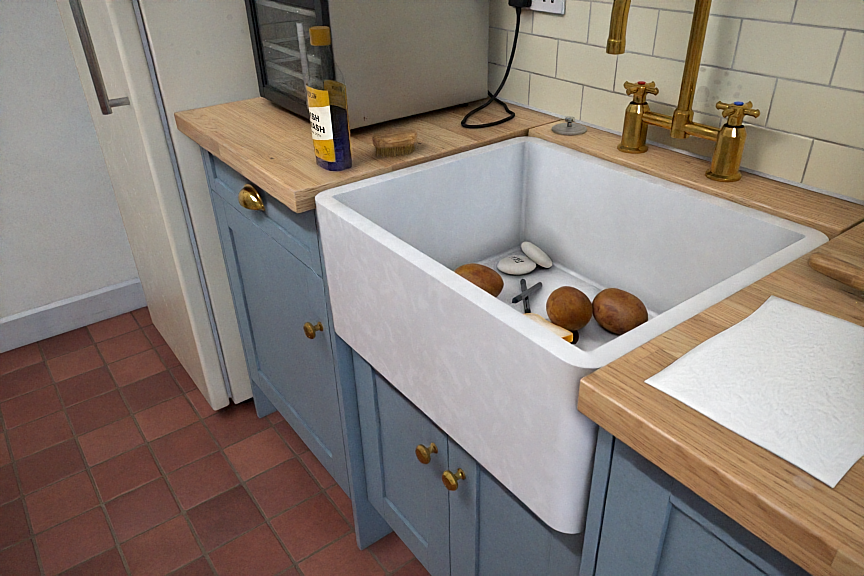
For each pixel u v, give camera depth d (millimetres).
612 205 1159
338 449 1434
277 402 1723
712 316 717
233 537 1589
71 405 2026
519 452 804
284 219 1267
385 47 1260
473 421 873
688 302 761
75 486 1743
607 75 1241
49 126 2098
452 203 1229
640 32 1156
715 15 1040
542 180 1281
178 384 2100
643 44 1158
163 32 1436
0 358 2246
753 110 989
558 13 1276
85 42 1389
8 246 2166
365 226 961
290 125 1370
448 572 1234
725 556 619
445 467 1098
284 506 1664
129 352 2256
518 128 1315
